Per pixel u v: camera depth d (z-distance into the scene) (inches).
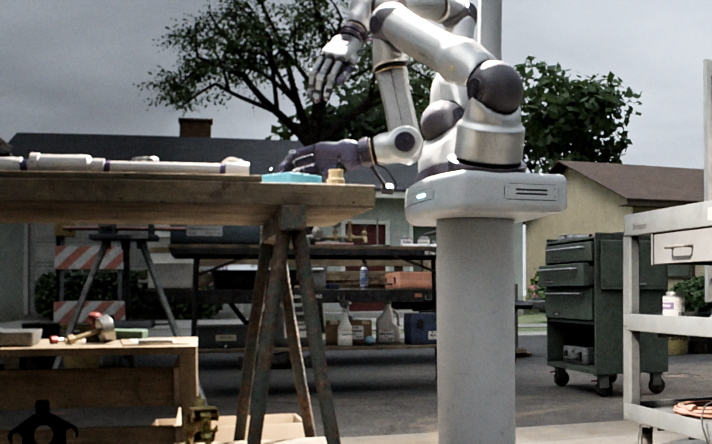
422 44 75.14
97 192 53.71
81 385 76.78
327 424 60.74
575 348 223.66
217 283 269.53
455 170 72.37
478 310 77.34
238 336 208.06
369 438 147.14
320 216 67.95
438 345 78.99
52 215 61.58
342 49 81.80
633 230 128.12
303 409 76.39
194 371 79.83
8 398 73.93
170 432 80.19
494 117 71.25
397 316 232.53
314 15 505.19
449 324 77.72
